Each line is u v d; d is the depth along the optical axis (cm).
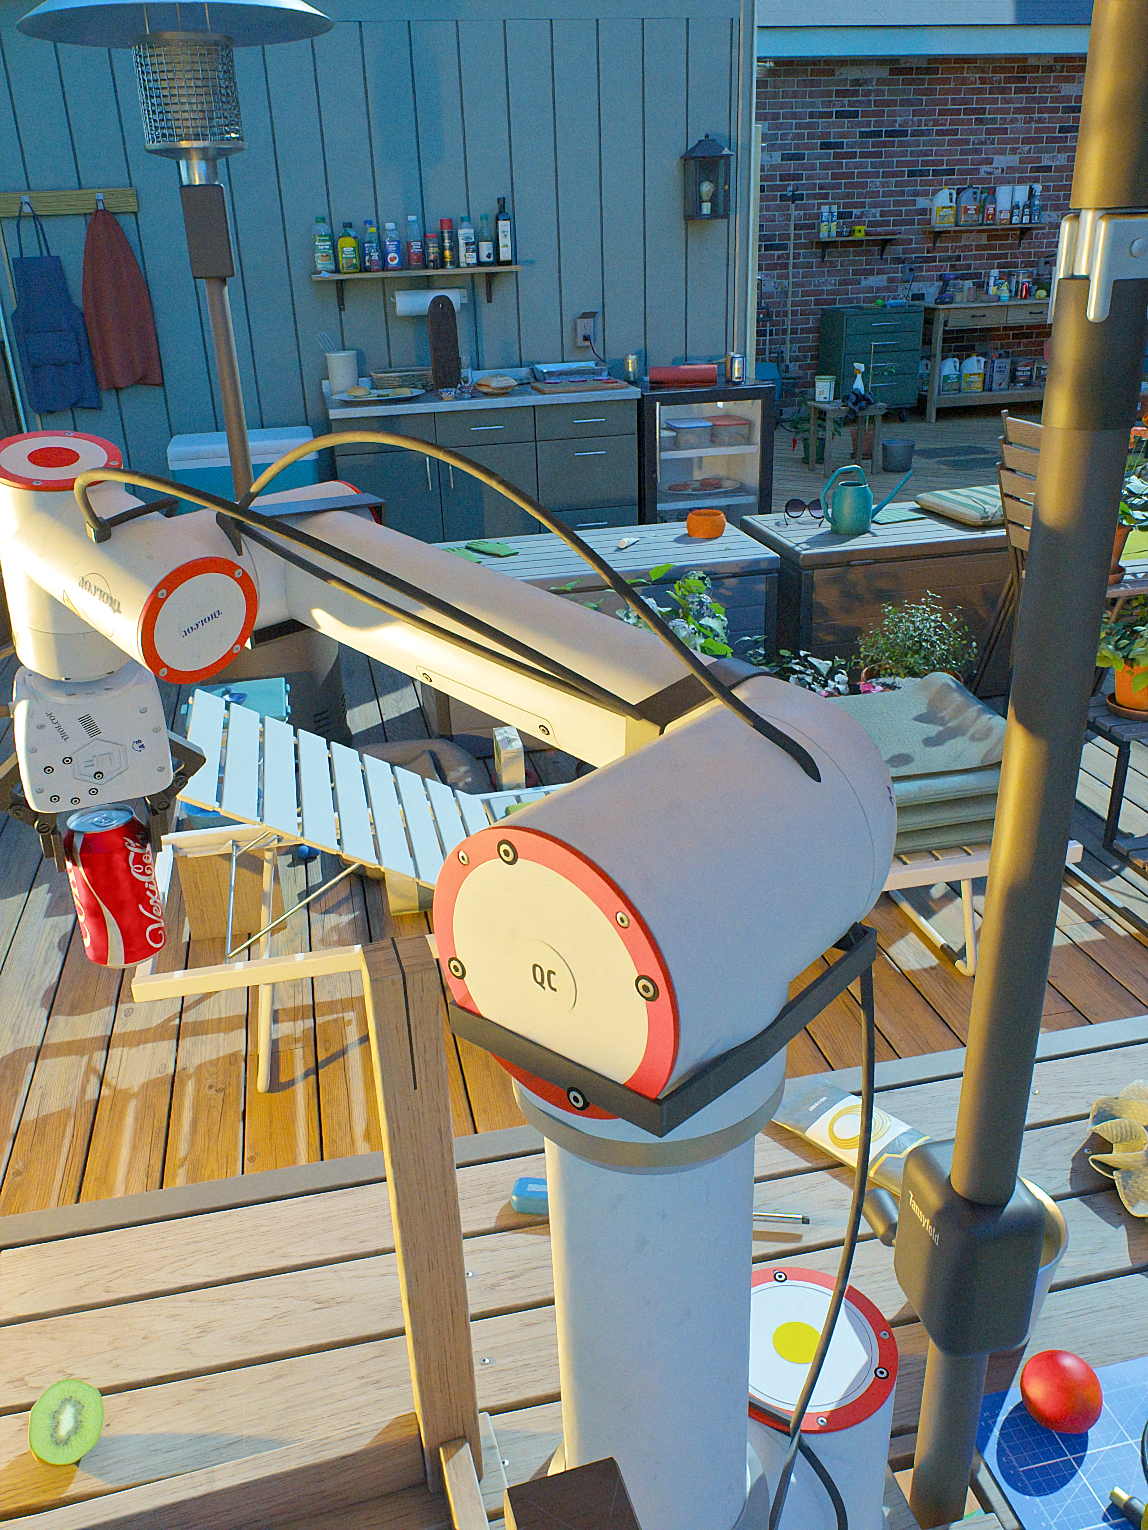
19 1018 269.8
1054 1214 96.2
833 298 971.8
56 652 78.0
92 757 84.9
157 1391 95.7
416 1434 83.8
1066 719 60.1
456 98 513.6
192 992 222.6
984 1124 70.9
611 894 40.3
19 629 78.0
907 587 398.1
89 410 531.1
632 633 62.4
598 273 554.0
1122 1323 98.1
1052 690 59.5
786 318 970.5
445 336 510.1
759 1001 45.1
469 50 507.5
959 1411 80.5
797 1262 105.2
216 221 335.8
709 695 56.2
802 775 48.2
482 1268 105.9
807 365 988.9
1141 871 275.8
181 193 331.4
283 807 226.6
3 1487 88.7
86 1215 113.2
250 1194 114.9
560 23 510.7
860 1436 68.4
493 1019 47.2
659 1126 42.5
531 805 45.4
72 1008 272.6
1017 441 351.2
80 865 91.5
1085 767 368.7
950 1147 77.7
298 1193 115.1
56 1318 102.6
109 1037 262.8
